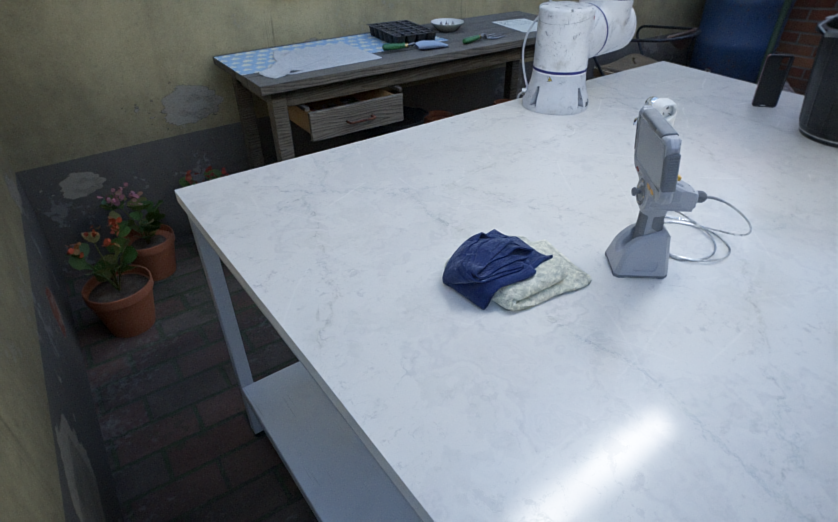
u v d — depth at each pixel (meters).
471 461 0.624
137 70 2.200
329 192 1.189
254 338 2.046
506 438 0.650
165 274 2.359
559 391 0.711
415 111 2.799
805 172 1.263
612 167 1.285
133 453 1.626
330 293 0.888
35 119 2.075
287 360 1.948
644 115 0.835
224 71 2.403
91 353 1.984
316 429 1.415
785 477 0.602
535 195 1.171
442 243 1.013
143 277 2.095
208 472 1.574
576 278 0.902
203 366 1.927
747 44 3.760
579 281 0.895
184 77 2.319
